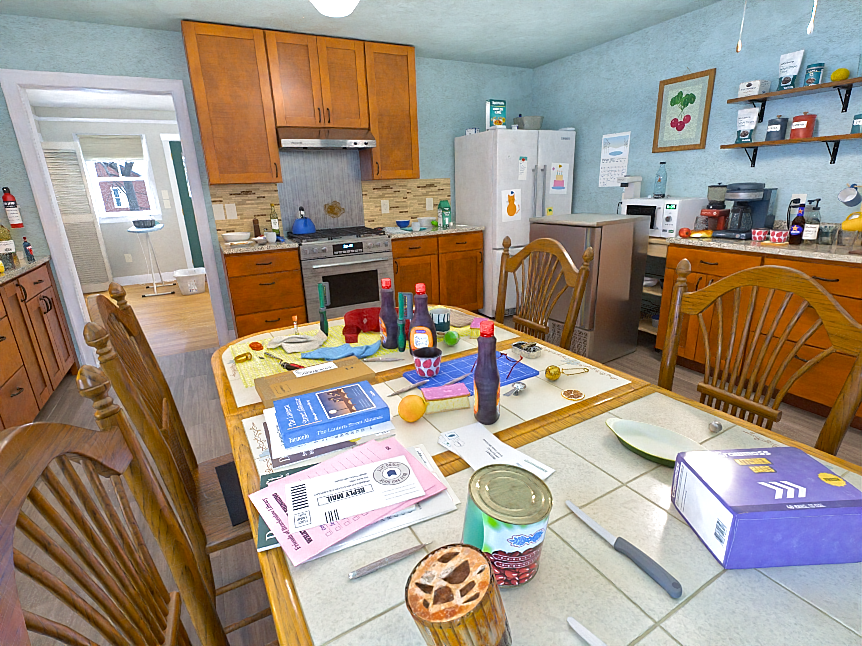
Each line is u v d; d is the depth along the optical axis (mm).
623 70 3735
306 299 3489
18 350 2470
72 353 3343
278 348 1613
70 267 3278
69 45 2977
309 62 3382
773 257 2478
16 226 3027
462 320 1834
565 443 977
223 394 1268
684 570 654
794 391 2478
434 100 4254
